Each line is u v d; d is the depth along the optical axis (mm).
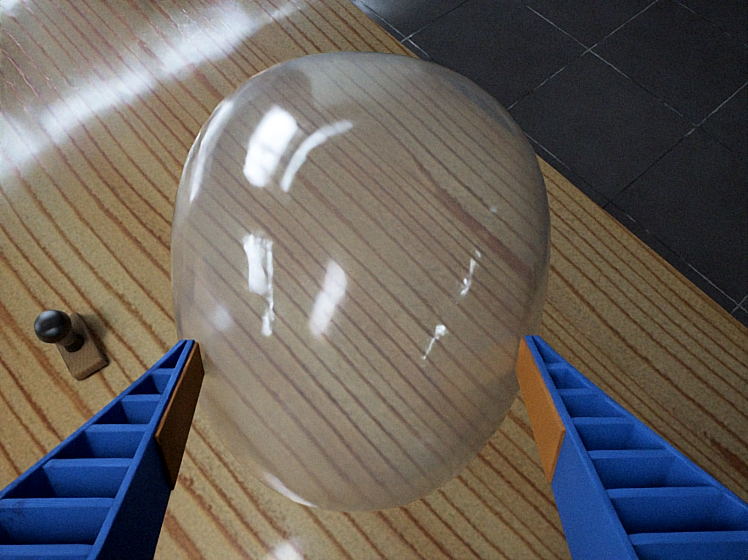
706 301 590
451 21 1951
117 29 745
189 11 762
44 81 705
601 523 115
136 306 577
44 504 114
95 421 136
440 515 497
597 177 1678
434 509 499
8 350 554
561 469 138
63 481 126
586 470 122
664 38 1934
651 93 1825
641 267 606
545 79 1842
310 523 492
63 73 711
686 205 1641
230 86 706
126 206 628
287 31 749
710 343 570
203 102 694
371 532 490
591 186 1664
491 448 522
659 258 611
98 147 662
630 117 1780
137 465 123
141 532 124
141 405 143
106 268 594
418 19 1952
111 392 538
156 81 707
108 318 570
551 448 142
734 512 115
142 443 129
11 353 553
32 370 546
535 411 154
